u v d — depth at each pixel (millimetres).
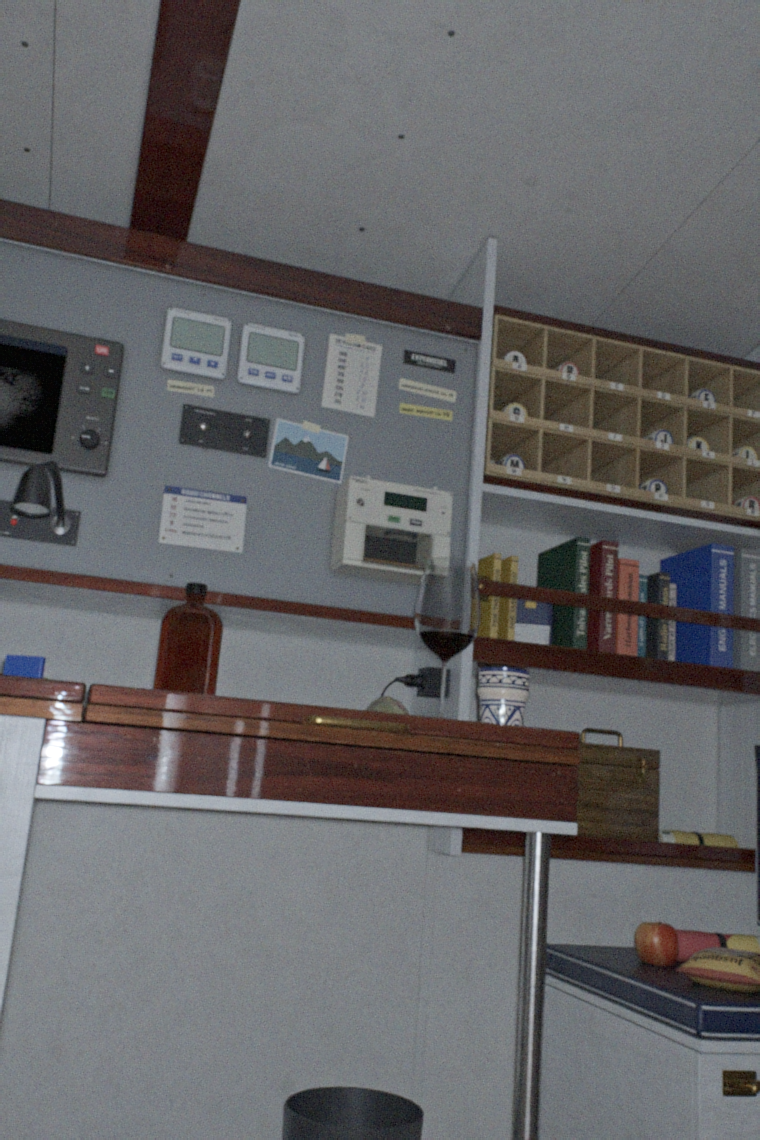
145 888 1836
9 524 1774
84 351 1846
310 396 1984
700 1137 1471
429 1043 1938
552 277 2265
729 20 1647
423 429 2043
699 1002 1518
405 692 2211
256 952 1873
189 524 1870
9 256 1858
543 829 1442
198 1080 1809
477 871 2023
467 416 2078
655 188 2005
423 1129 1909
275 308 1994
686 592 2315
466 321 2092
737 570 2276
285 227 2135
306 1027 1877
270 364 1953
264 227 2136
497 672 1513
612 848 2101
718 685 2161
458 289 2283
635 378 2266
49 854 1799
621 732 2348
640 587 2231
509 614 2086
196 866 1868
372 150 1931
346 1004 1905
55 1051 1750
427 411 2052
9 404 1789
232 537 1889
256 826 1912
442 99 1813
